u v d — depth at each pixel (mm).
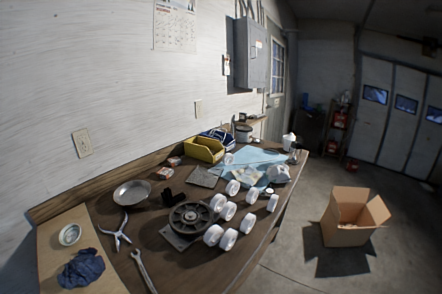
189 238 383
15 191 253
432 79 844
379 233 955
